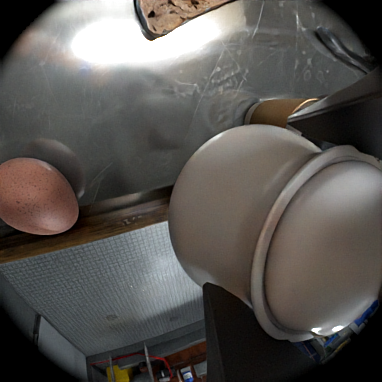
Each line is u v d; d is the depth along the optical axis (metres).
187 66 0.178
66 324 1.529
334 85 0.245
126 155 0.196
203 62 0.181
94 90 0.162
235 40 0.181
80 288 1.398
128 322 1.779
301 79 0.224
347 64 0.237
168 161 0.214
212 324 0.057
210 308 0.063
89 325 1.625
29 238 0.180
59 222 0.152
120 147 0.191
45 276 1.250
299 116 0.060
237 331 0.057
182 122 0.200
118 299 1.585
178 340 2.063
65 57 0.143
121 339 1.884
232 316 0.062
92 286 1.428
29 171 0.133
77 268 1.310
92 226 0.193
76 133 0.172
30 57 0.133
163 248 1.491
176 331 2.103
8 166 0.128
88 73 0.154
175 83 0.182
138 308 1.725
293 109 0.153
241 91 0.207
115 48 0.153
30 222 0.134
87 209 0.207
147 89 0.176
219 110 0.208
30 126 0.155
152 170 0.213
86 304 1.493
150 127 0.192
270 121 0.174
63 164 0.179
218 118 0.212
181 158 0.218
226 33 0.175
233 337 0.054
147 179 0.215
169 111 0.191
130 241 1.358
